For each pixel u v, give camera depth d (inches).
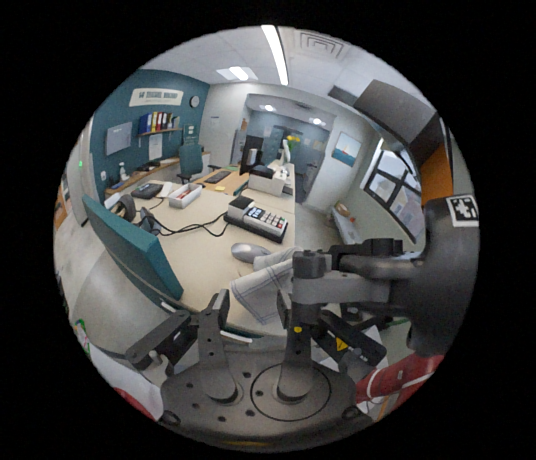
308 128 158.44
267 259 9.47
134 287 32.56
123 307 24.65
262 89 54.52
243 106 66.56
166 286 6.30
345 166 84.34
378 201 61.76
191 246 12.09
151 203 15.18
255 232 15.56
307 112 101.94
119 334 16.35
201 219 15.34
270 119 158.82
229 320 8.28
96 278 22.34
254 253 12.48
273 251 14.43
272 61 20.38
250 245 12.97
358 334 2.01
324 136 161.07
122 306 24.62
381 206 55.51
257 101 100.83
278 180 23.15
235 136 84.70
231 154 95.55
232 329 11.85
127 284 31.58
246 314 8.95
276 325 8.78
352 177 88.29
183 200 15.27
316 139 168.12
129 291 30.30
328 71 18.43
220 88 53.25
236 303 9.40
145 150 43.17
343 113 55.83
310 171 129.08
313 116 109.58
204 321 2.63
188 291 8.89
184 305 8.09
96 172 16.06
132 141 30.06
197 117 67.91
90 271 21.11
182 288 8.39
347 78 17.60
